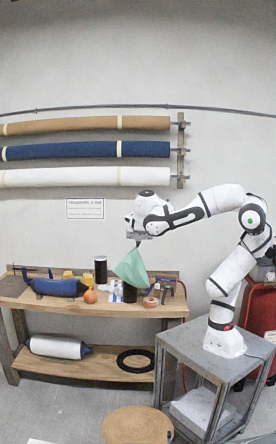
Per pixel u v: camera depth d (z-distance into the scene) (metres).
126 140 1.797
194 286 1.987
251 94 1.732
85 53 1.674
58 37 1.641
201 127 1.781
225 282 1.068
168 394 1.649
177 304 1.551
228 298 1.174
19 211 1.879
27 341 1.800
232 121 1.772
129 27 1.637
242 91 1.729
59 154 1.666
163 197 1.868
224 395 0.956
